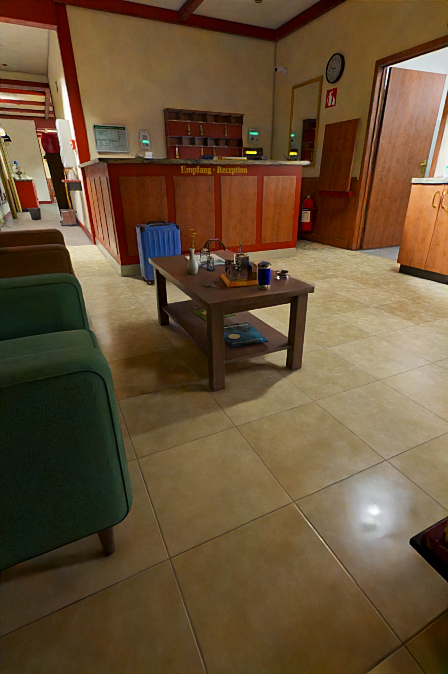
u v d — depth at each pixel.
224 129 5.333
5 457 0.646
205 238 3.802
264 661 0.728
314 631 0.775
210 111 5.124
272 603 0.826
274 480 1.157
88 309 2.674
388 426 1.404
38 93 8.795
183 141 5.270
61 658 0.736
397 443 1.315
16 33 5.313
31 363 0.661
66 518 0.758
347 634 0.770
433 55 4.327
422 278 3.427
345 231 4.777
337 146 4.494
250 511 1.051
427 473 1.183
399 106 4.129
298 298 1.646
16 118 12.196
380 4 3.738
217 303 1.439
